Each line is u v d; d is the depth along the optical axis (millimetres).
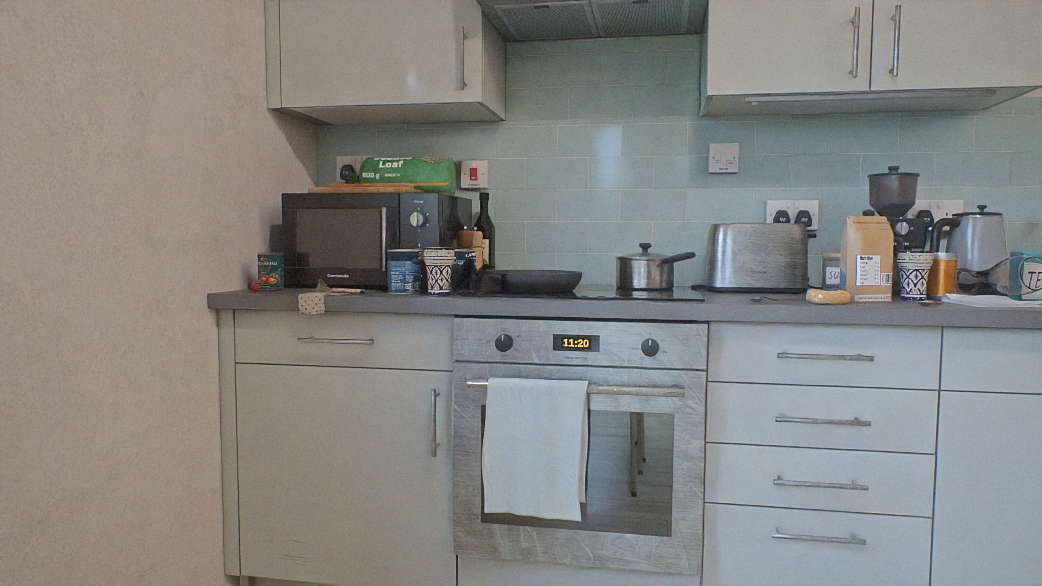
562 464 1635
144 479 1621
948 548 1600
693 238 2207
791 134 2136
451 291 1944
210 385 1855
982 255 1863
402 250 1836
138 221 1587
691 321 1749
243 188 1986
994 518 1579
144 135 1600
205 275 1826
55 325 1373
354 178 2246
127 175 1552
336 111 2139
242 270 1989
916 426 1594
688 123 2186
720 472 1677
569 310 1672
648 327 1640
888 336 1591
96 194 1467
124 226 1546
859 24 1795
